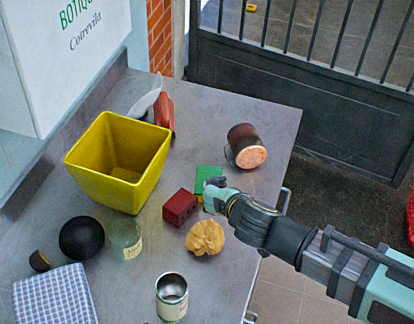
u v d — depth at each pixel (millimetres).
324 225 2283
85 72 975
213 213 1005
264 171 1291
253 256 1112
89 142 1154
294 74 2236
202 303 1028
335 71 2113
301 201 2374
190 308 1020
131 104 1450
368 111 2183
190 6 2224
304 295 2031
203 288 1052
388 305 697
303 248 778
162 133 1158
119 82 1518
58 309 937
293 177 2478
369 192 2433
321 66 2129
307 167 2530
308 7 3637
